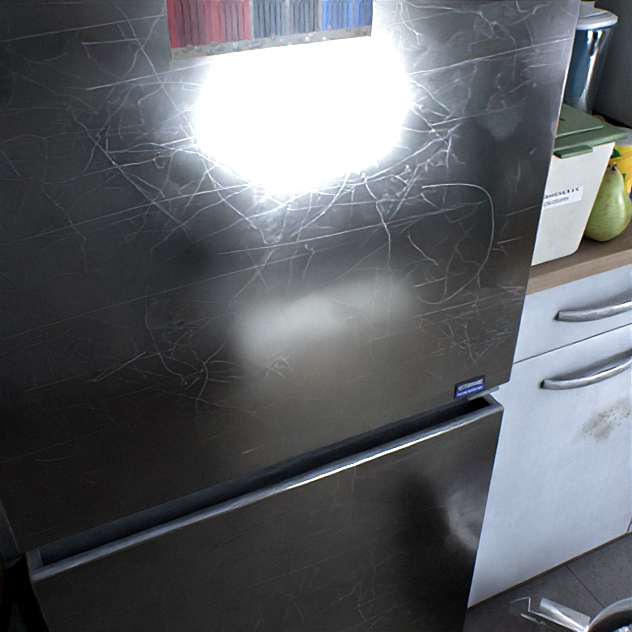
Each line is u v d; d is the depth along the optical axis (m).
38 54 0.486
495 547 1.377
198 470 0.758
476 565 1.382
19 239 0.547
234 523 0.828
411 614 1.127
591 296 1.092
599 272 1.039
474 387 0.887
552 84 0.692
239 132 0.578
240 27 0.534
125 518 0.805
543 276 0.990
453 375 0.860
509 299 0.831
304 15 0.551
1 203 0.527
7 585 0.967
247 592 0.909
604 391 1.251
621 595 1.596
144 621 0.851
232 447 0.762
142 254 0.598
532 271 0.996
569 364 1.161
